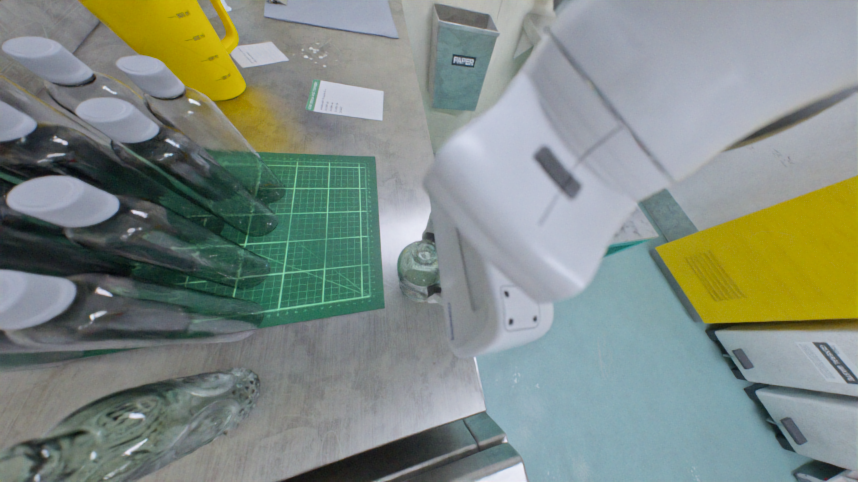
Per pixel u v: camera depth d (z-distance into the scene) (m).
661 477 1.052
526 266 0.060
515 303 0.108
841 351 1.035
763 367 1.249
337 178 0.347
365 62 0.500
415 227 0.341
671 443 1.126
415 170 0.392
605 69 0.060
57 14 0.338
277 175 0.328
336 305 0.267
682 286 1.477
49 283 0.114
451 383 0.258
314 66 0.456
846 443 1.054
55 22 0.334
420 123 0.451
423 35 0.967
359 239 0.310
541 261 0.058
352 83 0.459
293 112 0.391
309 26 0.512
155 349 0.221
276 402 0.221
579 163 0.073
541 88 0.074
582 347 1.247
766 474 1.158
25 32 0.306
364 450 0.219
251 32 0.459
